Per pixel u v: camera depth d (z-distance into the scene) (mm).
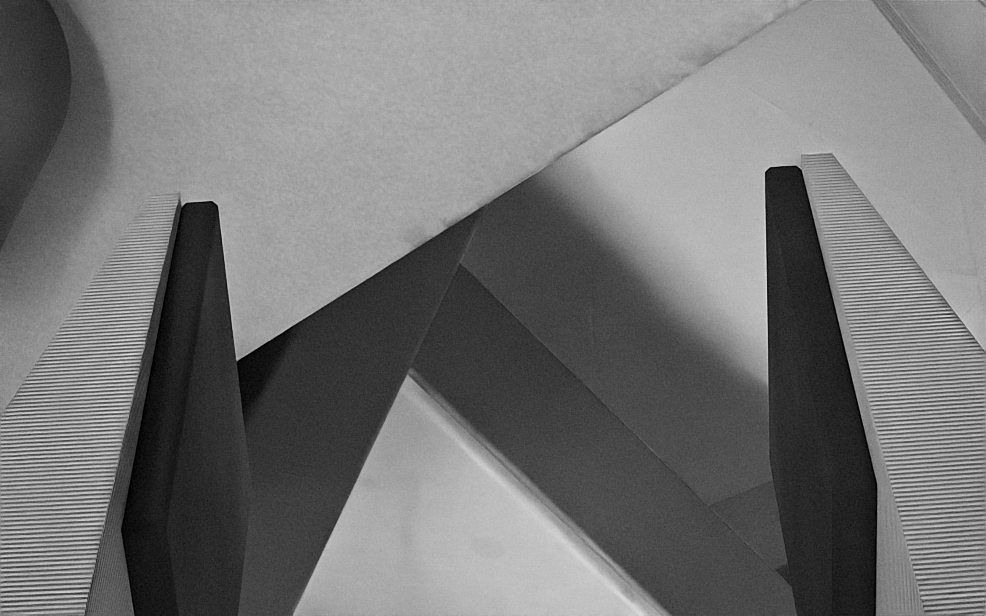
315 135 345
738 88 798
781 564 930
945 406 124
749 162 814
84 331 137
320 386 498
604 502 539
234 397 154
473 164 341
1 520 120
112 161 359
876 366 128
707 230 835
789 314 141
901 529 115
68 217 367
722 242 836
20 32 329
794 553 146
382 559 548
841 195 146
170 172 357
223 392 149
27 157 337
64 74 338
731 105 803
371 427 503
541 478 529
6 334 386
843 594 126
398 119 340
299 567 477
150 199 151
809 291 139
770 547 926
